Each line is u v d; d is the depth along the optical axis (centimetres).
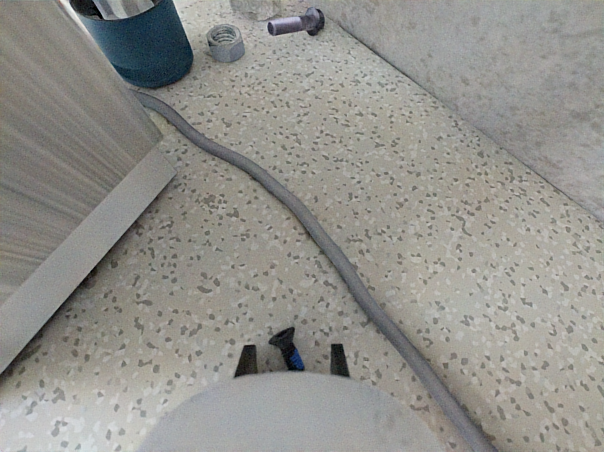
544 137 12.3
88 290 10.4
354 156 13.2
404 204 12.3
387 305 10.5
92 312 10.1
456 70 13.4
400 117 14.2
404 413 5.3
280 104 14.3
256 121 13.8
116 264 10.8
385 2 14.1
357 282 10.2
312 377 5.5
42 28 5.1
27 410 8.8
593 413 9.4
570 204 12.6
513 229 12.0
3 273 6.6
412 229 11.8
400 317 10.4
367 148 13.4
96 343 9.7
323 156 13.1
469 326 10.3
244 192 12.2
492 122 13.6
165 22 12.3
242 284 10.6
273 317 10.2
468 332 10.2
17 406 8.9
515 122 12.8
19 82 5.2
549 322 10.5
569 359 10.0
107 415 8.9
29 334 9.0
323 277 10.9
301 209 11.3
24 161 5.8
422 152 13.4
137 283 10.5
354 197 12.3
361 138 13.6
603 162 11.2
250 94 14.5
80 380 9.2
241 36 14.8
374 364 9.7
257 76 15.0
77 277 9.6
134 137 8.1
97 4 11.8
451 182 12.8
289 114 14.1
